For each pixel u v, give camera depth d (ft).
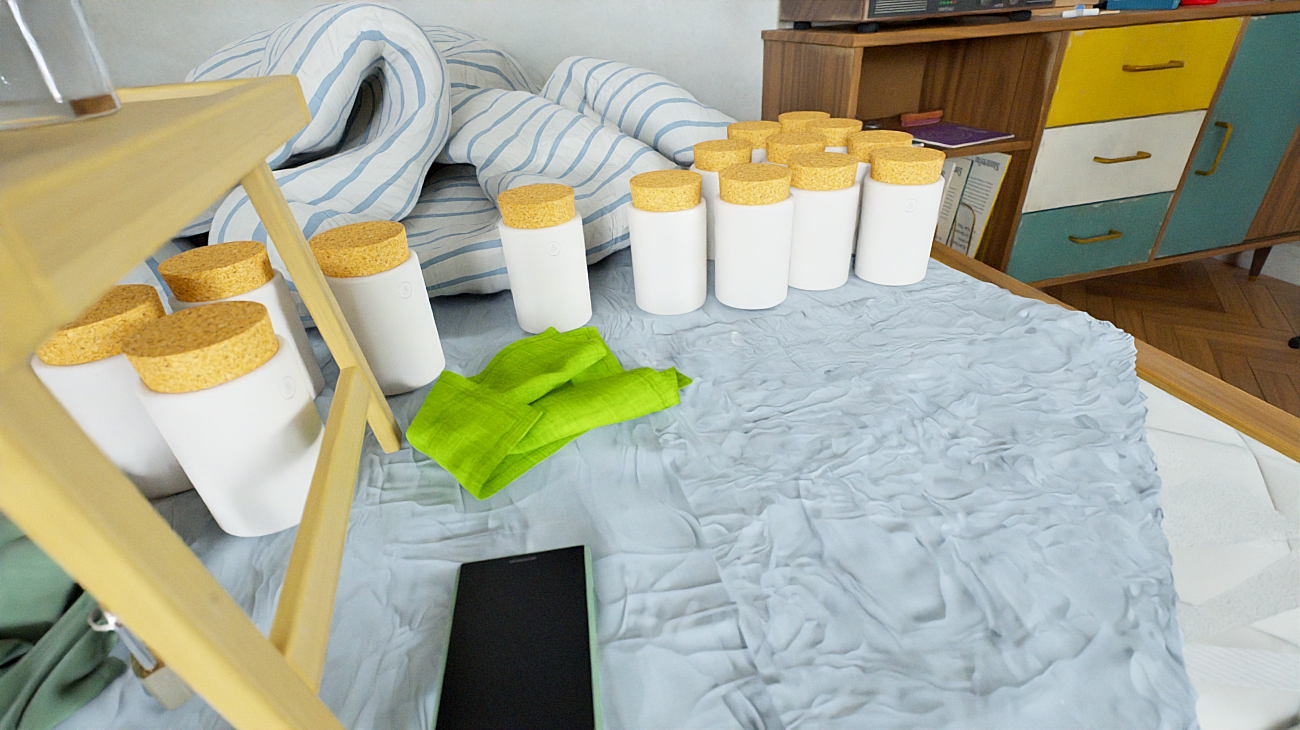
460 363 1.719
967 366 1.563
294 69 1.863
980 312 1.825
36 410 0.448
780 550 1.078
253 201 1.058
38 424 0.446
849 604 0.971
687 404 1.484
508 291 2.174
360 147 2.010
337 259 1.407
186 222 0.568
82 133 0.699
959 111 4.806
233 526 1.159
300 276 1.140
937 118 4.881
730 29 4.637
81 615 0.938
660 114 2.734
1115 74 4.084
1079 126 4.217
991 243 4.725
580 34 4.394
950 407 1.413
